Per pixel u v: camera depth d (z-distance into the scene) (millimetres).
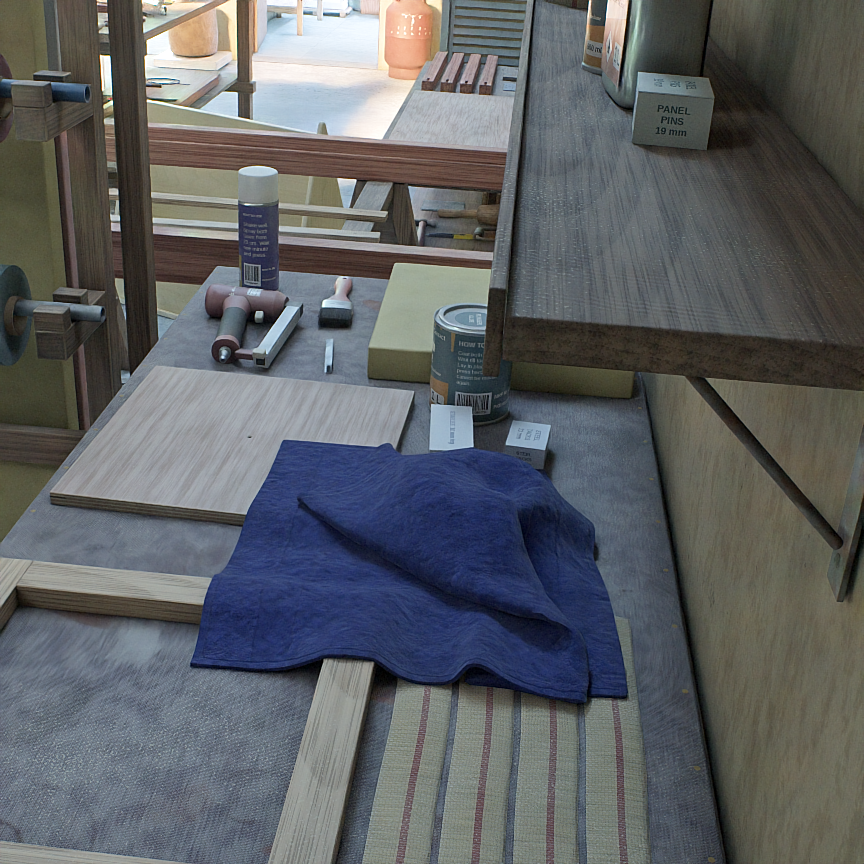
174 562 1220
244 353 1659
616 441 1525
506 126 4035
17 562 1161
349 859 878
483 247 4208
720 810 978
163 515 1298
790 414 864
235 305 1771
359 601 1122
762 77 1070
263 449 1421
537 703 1048
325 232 2665
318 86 7502
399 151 3113
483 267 2293
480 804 933
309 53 8615
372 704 1038
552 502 1260
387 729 1010
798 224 664
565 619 1105
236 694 1039
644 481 1432
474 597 1142
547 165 753
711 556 1120
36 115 1557
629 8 901
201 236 2319
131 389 1585
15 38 1734
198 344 1735
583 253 594
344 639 1071
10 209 1854
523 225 632
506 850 894
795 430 845
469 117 4134
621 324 509
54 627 1110
